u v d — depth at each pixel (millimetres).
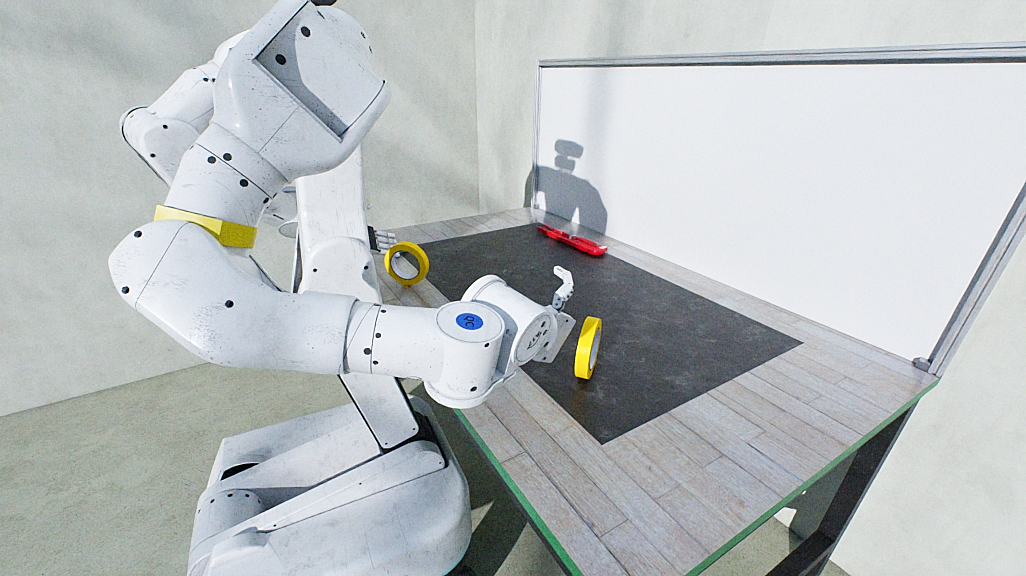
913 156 809
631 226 1451
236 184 437
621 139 1399
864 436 703
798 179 984
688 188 1232
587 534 547
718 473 633
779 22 1030
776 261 1070
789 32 1018
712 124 1127
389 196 2222
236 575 826
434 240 1507
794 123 964
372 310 452
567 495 598
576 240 1454
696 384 812
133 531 1311
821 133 925
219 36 1639
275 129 443
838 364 874
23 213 1551
